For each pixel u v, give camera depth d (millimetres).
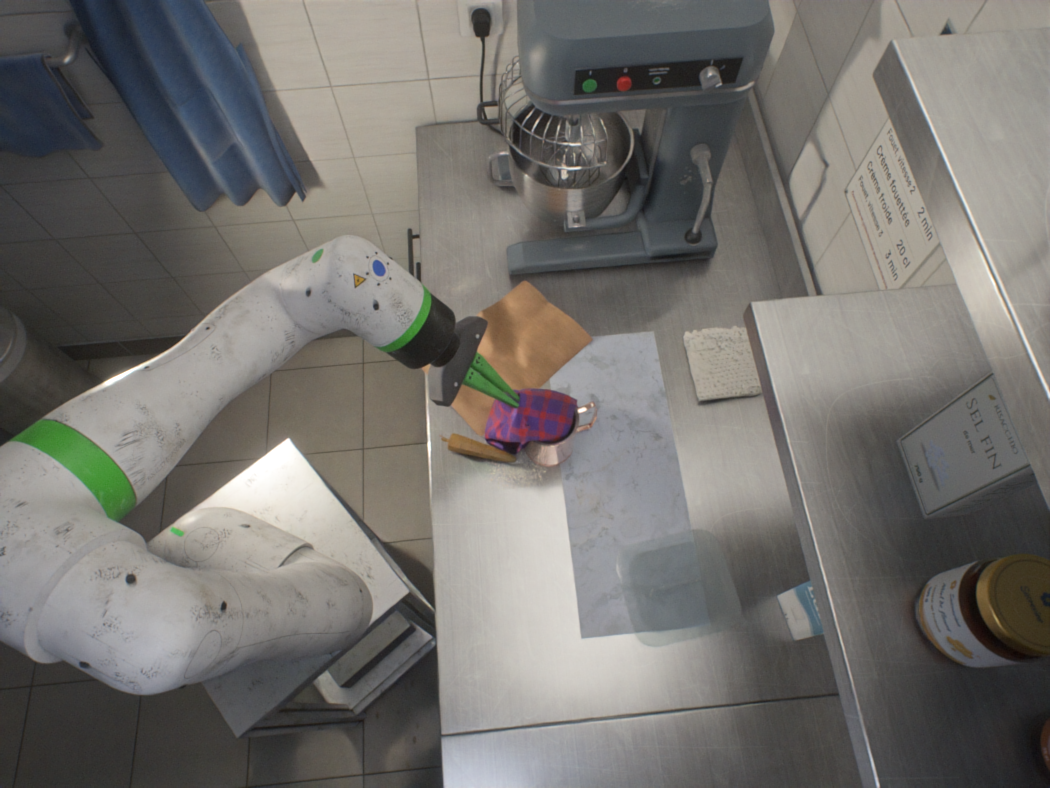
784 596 1073
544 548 1139
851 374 710
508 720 1036
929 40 452
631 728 1031
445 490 1180
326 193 1704
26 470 623
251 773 1806
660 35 956
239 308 842
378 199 1742
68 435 657
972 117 425
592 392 1251
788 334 729
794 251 1257
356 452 2162
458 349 973
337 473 2135
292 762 1816
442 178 1452
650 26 960
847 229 1113
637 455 1202
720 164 1218
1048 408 349
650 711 1040
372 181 1682
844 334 729
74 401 695
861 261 1080
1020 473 525
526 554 1135
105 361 2295
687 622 1090
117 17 1193
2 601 558
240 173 1537
